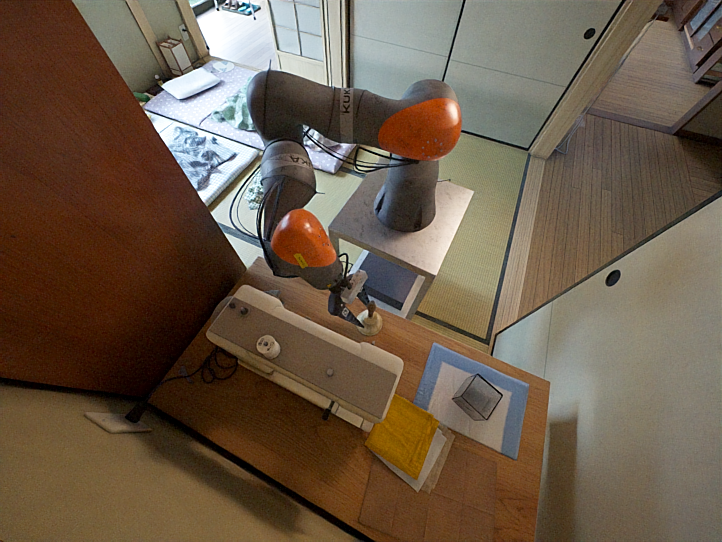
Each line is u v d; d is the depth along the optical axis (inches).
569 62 73.19
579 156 94.29
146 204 22.24
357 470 26.56
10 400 17.12
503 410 29.31
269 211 26.84
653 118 106.52
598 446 26.19
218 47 127.02
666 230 28.55
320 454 27.13
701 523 17.17
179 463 20.78
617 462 23.81
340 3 83.67
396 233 40.00
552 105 82.07
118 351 25.01
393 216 38.90
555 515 27.76
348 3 84.47
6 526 9.40
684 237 26.22
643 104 111.26
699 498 17.73
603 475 24.56
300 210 24.39
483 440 27.96
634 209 82.69
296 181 25.83
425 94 26.75
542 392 30.40
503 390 30.29
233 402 29.23
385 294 56.14
